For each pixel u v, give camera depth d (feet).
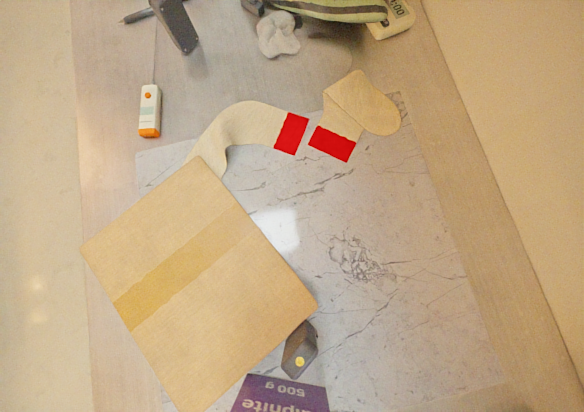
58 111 4.681
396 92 1.193
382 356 0.971
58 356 3.819
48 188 4.379
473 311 0.989
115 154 1.201
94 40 1.340
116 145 1.210
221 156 1.138
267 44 1.246
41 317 3.946
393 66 1.231
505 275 1.017
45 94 4.769
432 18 1.254
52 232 4.216
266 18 1.251
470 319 0.983
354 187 1.109
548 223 0.920
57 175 4.422
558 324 0.974
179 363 0.984
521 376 0.944
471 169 1.111
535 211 0.959
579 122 0.756
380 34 1.222
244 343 0.976
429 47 1.243
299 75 1.243
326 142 1.149
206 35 1.315
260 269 1.042
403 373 0.956
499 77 0.975
